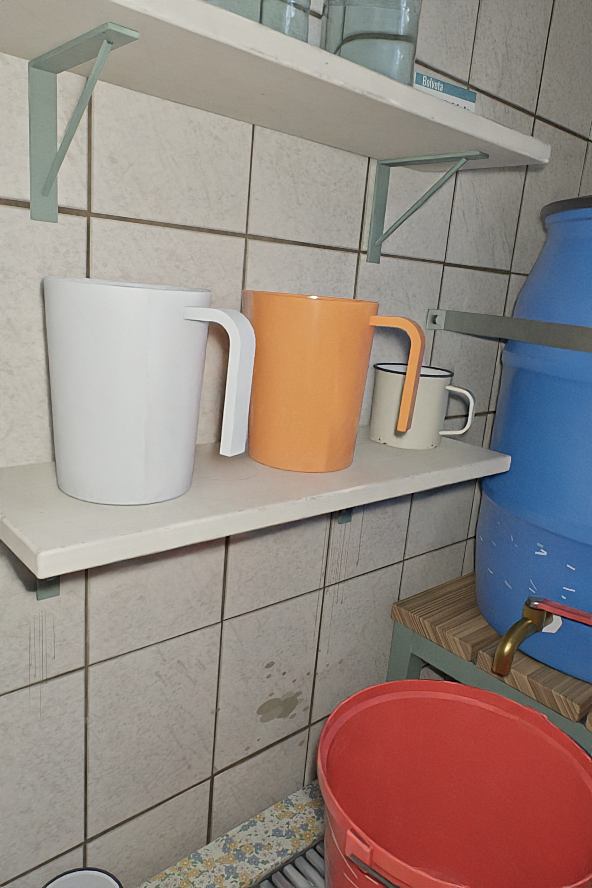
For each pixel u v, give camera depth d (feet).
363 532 2.792
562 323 2.307
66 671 1.991
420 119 1.711
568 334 2.277
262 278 2.116
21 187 1.576
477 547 2.877
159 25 1.214
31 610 1.864
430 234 2.608
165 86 1.617
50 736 2.008
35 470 1.690
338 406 1.842
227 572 2.331
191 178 1.866
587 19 2.962
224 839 2.572
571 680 2.462
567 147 3.109
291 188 2.105
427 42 2.343
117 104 1.678
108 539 1.317
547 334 2.361
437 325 2.761
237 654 2.463
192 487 1.668
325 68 1.442
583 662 2.408
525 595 2.519
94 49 1.343
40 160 1.573
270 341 1.802
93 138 1.661
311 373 1.788
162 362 1.426
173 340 1.427
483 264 2.891
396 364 2.446
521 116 2.815
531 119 2.868
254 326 1.852
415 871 1.618
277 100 1.653
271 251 2.114
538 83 2.838
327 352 1.775
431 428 2.263
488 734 2.377
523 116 2.825
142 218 1.800
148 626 2.152
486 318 2.640
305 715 2.839
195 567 2.225
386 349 2.602
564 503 2.344
